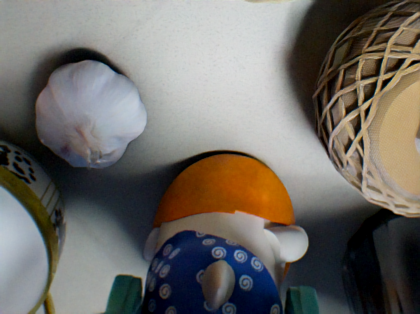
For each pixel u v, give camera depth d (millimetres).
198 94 287
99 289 313
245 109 289
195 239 231
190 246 226
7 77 286
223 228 240
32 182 254
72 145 241
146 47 282
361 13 278
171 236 240
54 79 254
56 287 313
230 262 218
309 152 294
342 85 227
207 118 290
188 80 285
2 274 290
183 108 289
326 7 277
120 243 306
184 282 215
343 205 301
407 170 218
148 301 221
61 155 257
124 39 281
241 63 283
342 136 226
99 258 309
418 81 210
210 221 245
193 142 293
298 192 299
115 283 215
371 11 243
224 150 294
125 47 282
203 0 277
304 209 301
